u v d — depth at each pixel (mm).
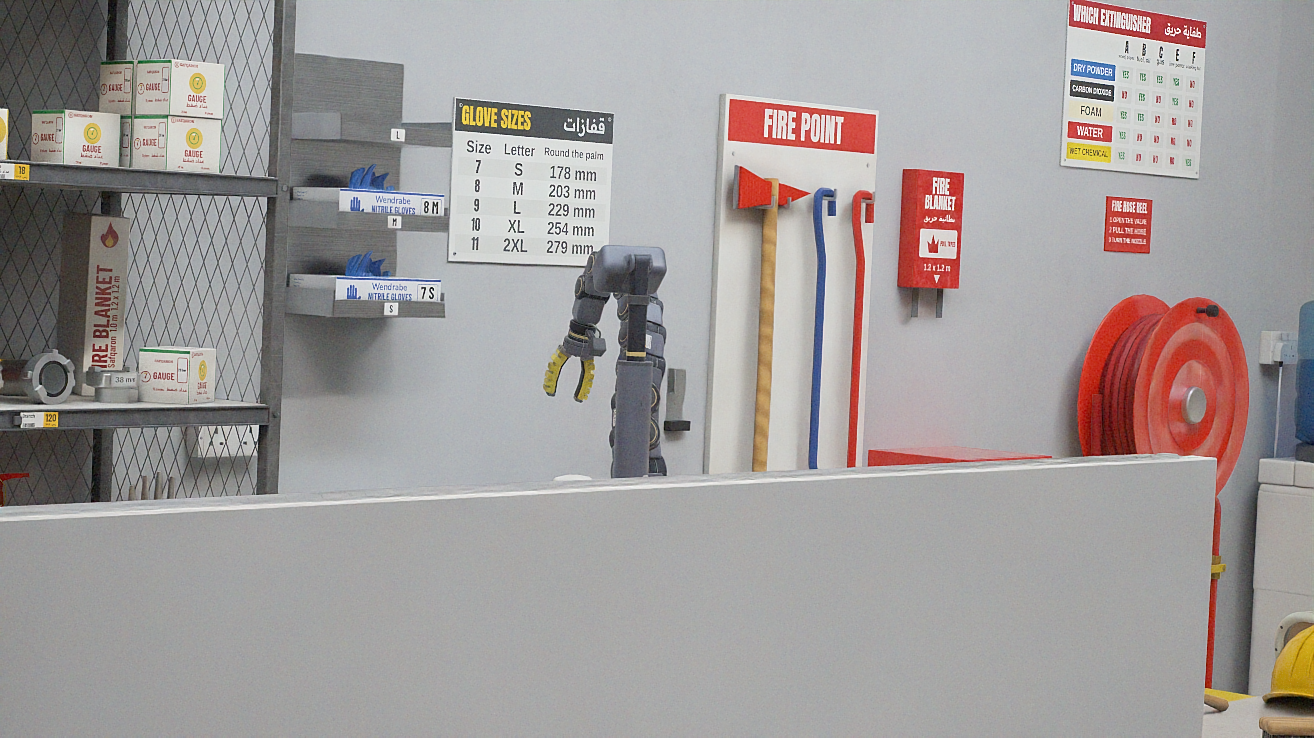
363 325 4639
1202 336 6322
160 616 970
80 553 943
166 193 4069
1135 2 6388
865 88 5638
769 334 5357
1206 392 6352
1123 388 6187
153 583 966
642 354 3831
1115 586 1428
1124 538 1431
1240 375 6460
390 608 1051
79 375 3909
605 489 1137
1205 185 6677
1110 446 6239
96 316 3894
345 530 1031
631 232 5130
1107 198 6346
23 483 4142
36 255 4133
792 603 1231
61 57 4144
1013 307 6091
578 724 1133
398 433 4716
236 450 4406
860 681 1272
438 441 4789
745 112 5328
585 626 1132
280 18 3878
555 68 4948
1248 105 6808
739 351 5361
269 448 3904
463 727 1084
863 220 5632
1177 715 1482
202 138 3796
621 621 1148
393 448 4710
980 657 1342
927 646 1309
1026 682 1373
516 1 4863
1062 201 6211
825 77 5536
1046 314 6192
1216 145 6704
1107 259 6368
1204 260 6696
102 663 952
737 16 5319
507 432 4916
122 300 3910
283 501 1021
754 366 5399
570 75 4979
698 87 5246
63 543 937
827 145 5526
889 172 5717
